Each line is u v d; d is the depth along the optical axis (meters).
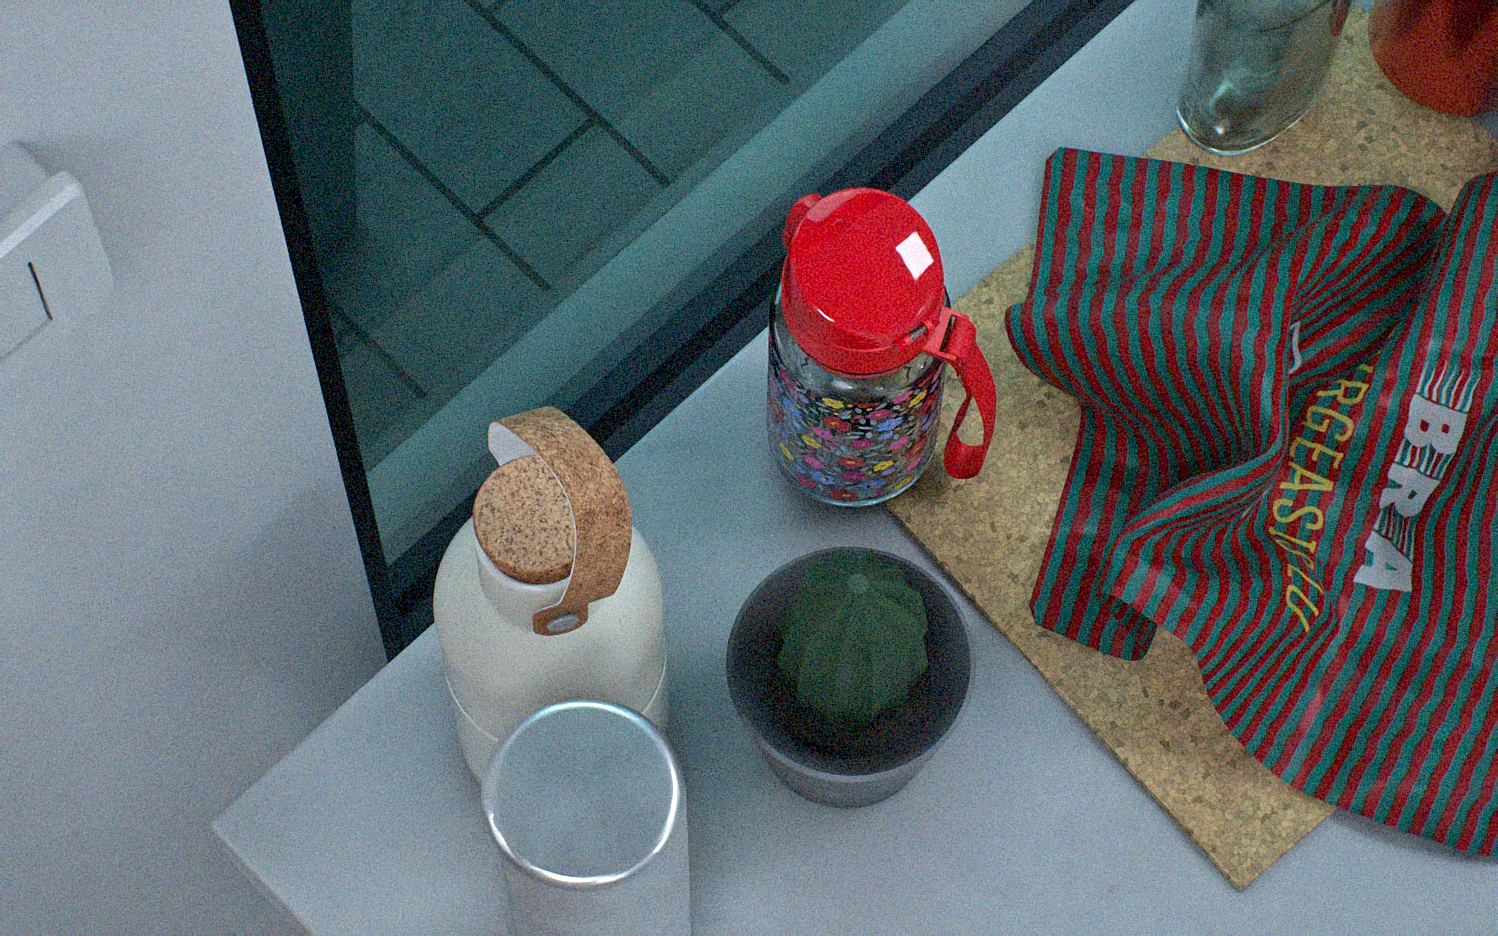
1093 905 1.474
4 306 1.220
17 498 1.405
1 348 1.239
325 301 1.669
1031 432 1.542
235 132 1.327
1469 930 1.470
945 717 1.426
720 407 1.551
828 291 1.385
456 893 1.476
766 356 1.559
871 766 1.421
